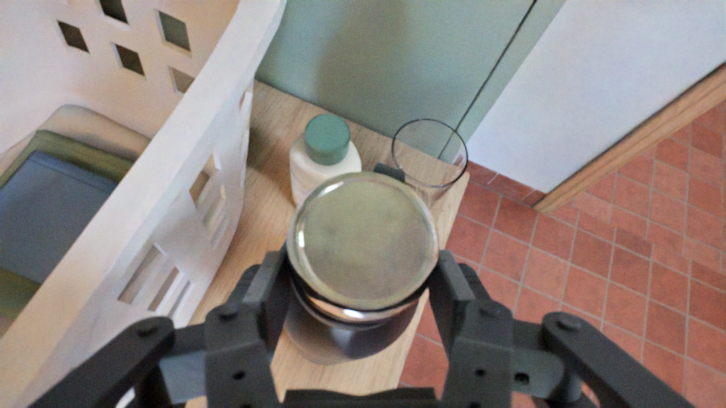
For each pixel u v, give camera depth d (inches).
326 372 14.69
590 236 59.83
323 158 11.95
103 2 19.21
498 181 58.68
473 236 57.14
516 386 4.02
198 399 13.79
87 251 5.12
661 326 55.68
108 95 16.92
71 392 3.07
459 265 5.53
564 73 39.45
